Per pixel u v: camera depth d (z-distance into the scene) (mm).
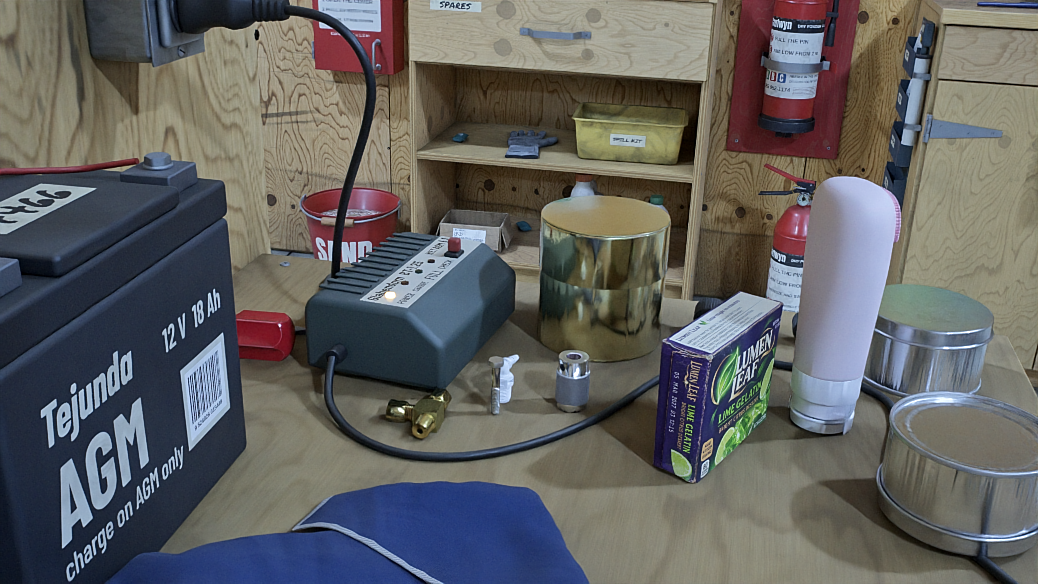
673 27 2438
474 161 2691
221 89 721
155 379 436
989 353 673
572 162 2663
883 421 586
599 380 623
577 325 639
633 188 3017
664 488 516
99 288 388
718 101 2869
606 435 563
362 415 576
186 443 470
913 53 2463
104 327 394
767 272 3022
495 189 3115
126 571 402
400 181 3174
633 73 2499
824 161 2866
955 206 2426
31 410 355
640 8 2438
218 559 398
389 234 2994
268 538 428
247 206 779
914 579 455
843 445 560
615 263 619
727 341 509
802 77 2655
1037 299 2464
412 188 2759
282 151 3225
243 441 532
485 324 645
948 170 2399
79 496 388
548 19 2496
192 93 684
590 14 2469
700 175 2580
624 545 472
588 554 465
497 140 2852
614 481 521
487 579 431
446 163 3007
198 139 698
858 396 567
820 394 558
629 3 2440
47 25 536
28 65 525
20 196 420
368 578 417
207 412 487
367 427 564
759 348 540
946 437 479
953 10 2265
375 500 473
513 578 428
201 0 559
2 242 372
